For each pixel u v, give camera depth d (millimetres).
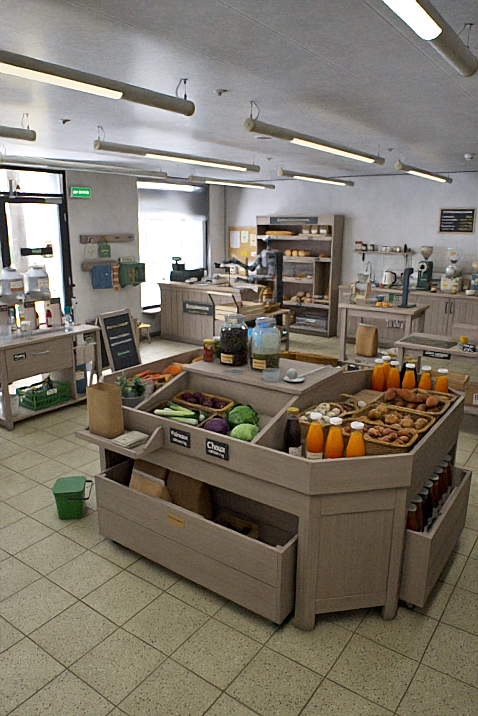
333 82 2733
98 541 3029
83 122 3825
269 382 2729
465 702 1981
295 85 2801
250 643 2286
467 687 2048
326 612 2348
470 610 2475
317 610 2337
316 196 8509
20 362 4634
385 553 2325
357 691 2040
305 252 8513
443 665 2159
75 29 1972
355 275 8396
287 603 2327
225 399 2852
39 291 5073
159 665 2165
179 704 1982
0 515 3287
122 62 2395
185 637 2318
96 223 7301
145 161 6268
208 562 2482
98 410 2654
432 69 2469
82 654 2215
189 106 2695
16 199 6291
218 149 5259
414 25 1460
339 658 2203
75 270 7133
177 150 5331
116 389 2646
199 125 3968
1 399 4687
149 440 2548
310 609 2328
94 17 1857
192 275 8076
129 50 2226
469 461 4069
